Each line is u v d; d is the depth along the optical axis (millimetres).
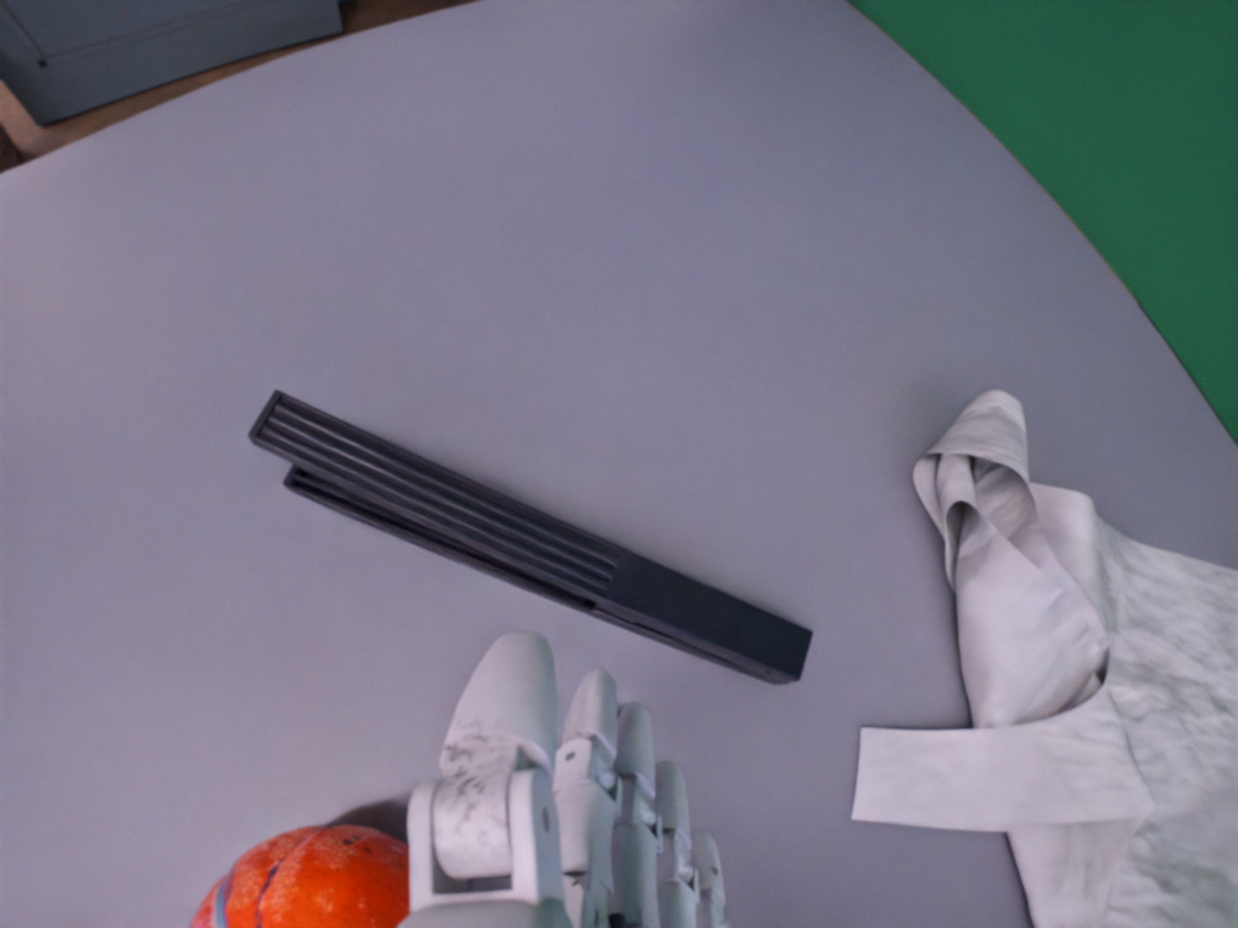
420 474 278
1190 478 388
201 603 302
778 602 330
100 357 347
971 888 281
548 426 355
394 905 193
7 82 1254
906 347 398
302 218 396
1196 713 318
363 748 287
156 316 361
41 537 304
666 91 471
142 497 319
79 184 399
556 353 373
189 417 338
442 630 311
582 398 363
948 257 434
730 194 433
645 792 170
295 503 327
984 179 475
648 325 385
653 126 453
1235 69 315
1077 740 283
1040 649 295
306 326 366
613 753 164
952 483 322
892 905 277
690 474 352
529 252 398
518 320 379
